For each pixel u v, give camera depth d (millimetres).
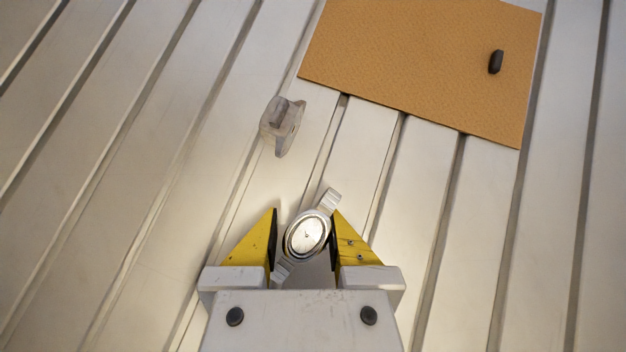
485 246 206
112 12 240
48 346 179
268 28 243
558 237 210
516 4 261
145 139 214
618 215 217
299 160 216
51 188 203
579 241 215
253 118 223
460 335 191
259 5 263
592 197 219
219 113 222
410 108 227
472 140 226
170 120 219
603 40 260
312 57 235
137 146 213
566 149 228
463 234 208
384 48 240
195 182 208
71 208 200
